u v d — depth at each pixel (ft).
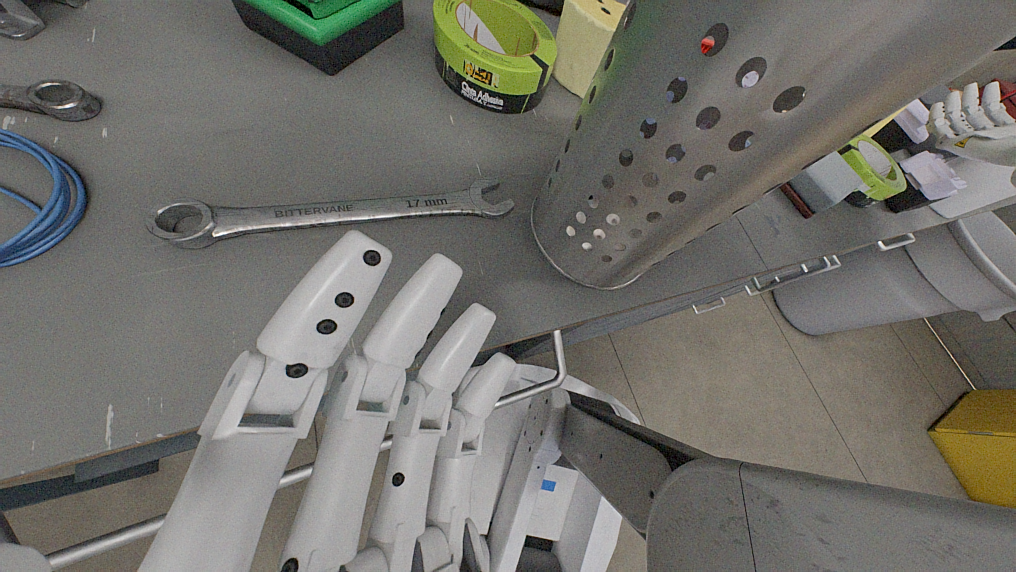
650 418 3.880
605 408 1.808
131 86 0.560
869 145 1.336
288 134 0.622
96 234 0.463
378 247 0.181
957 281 3.591
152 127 0.545
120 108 0.540
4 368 0.384
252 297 0.496
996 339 6.138
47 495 1.713
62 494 1.777
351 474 0.199
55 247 0.442
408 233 0.624
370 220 0.597
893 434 5.212
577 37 0.843
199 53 0.627
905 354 6.229
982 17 0.212
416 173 0.684
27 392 0.382
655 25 0.313
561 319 0.661
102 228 0.468
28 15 0.532
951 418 5.552
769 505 0.495
